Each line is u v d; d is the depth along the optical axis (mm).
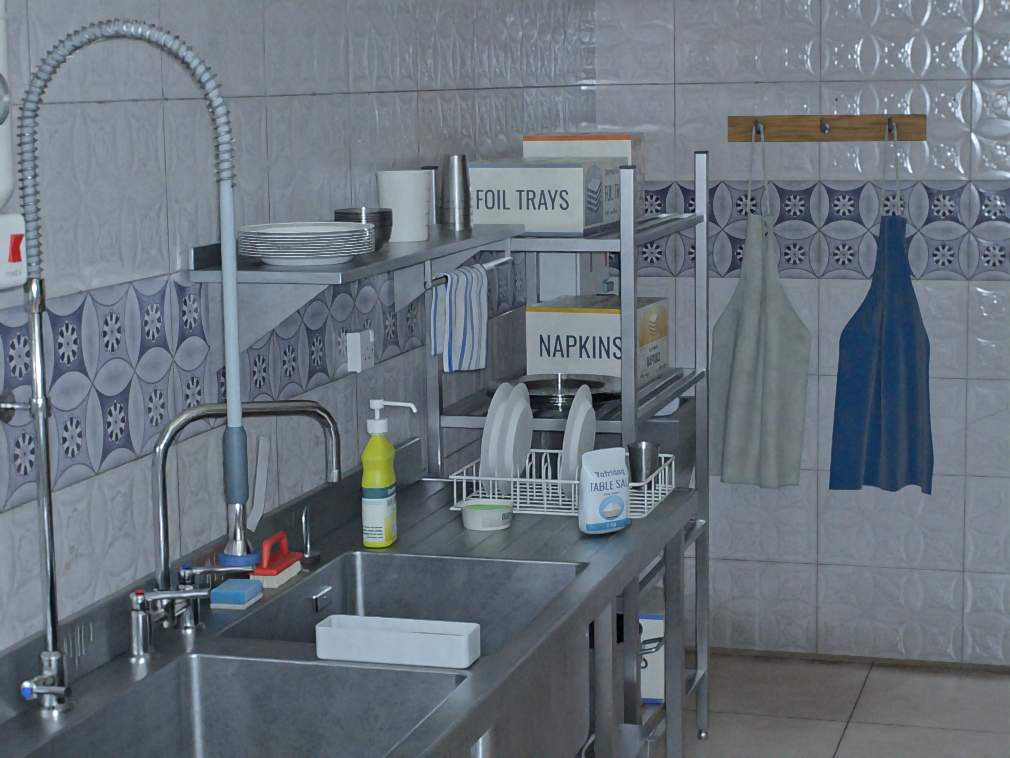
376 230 3973
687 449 6114
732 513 6553
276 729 3376
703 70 6376
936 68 6177
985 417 6284
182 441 3668
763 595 6563
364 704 3324
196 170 3694
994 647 6378
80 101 3276
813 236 6353
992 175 6175
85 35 2922
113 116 3385
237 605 3674
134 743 3231
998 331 6236
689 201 6447
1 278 2324
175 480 3645
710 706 6046
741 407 6377
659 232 4989
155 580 3513
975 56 6140
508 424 4462
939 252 6252
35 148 2987
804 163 6329
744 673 6373
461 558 4058
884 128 6221
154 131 3530
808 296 6384
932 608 6415
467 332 4270
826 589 6502
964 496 6337
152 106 3520
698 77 6383
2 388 3070
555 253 5832
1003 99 6135
